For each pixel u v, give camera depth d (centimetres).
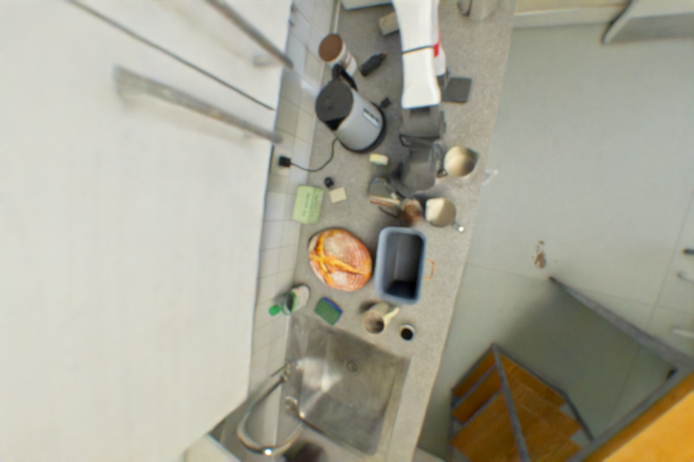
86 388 18.8
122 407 21.7
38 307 15.5
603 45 116.4
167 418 26.3
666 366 113.0
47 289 15.8
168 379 25.8
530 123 133.5
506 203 141.7
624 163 116.6
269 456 108.8
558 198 130.2
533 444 101.5
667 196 110.0
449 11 68.1
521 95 134.3
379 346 84.1
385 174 79.9
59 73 14.3
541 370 137.9
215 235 28.3
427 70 38.8
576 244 127.8
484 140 67.0
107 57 16.3
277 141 28.7
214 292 29.6
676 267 109.9
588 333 127.2
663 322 113.0
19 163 13.6
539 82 130.0
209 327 29.8
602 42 116.4
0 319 14.0
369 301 85.1
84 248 17.4
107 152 17.6
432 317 76.2
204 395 30.9
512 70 135.1
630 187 116.2
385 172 79.9
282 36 30.7
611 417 123.8
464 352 156.5
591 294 125.9
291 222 90.4
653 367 115.3
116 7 16.0
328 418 103.0
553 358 135.0
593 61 118.8
